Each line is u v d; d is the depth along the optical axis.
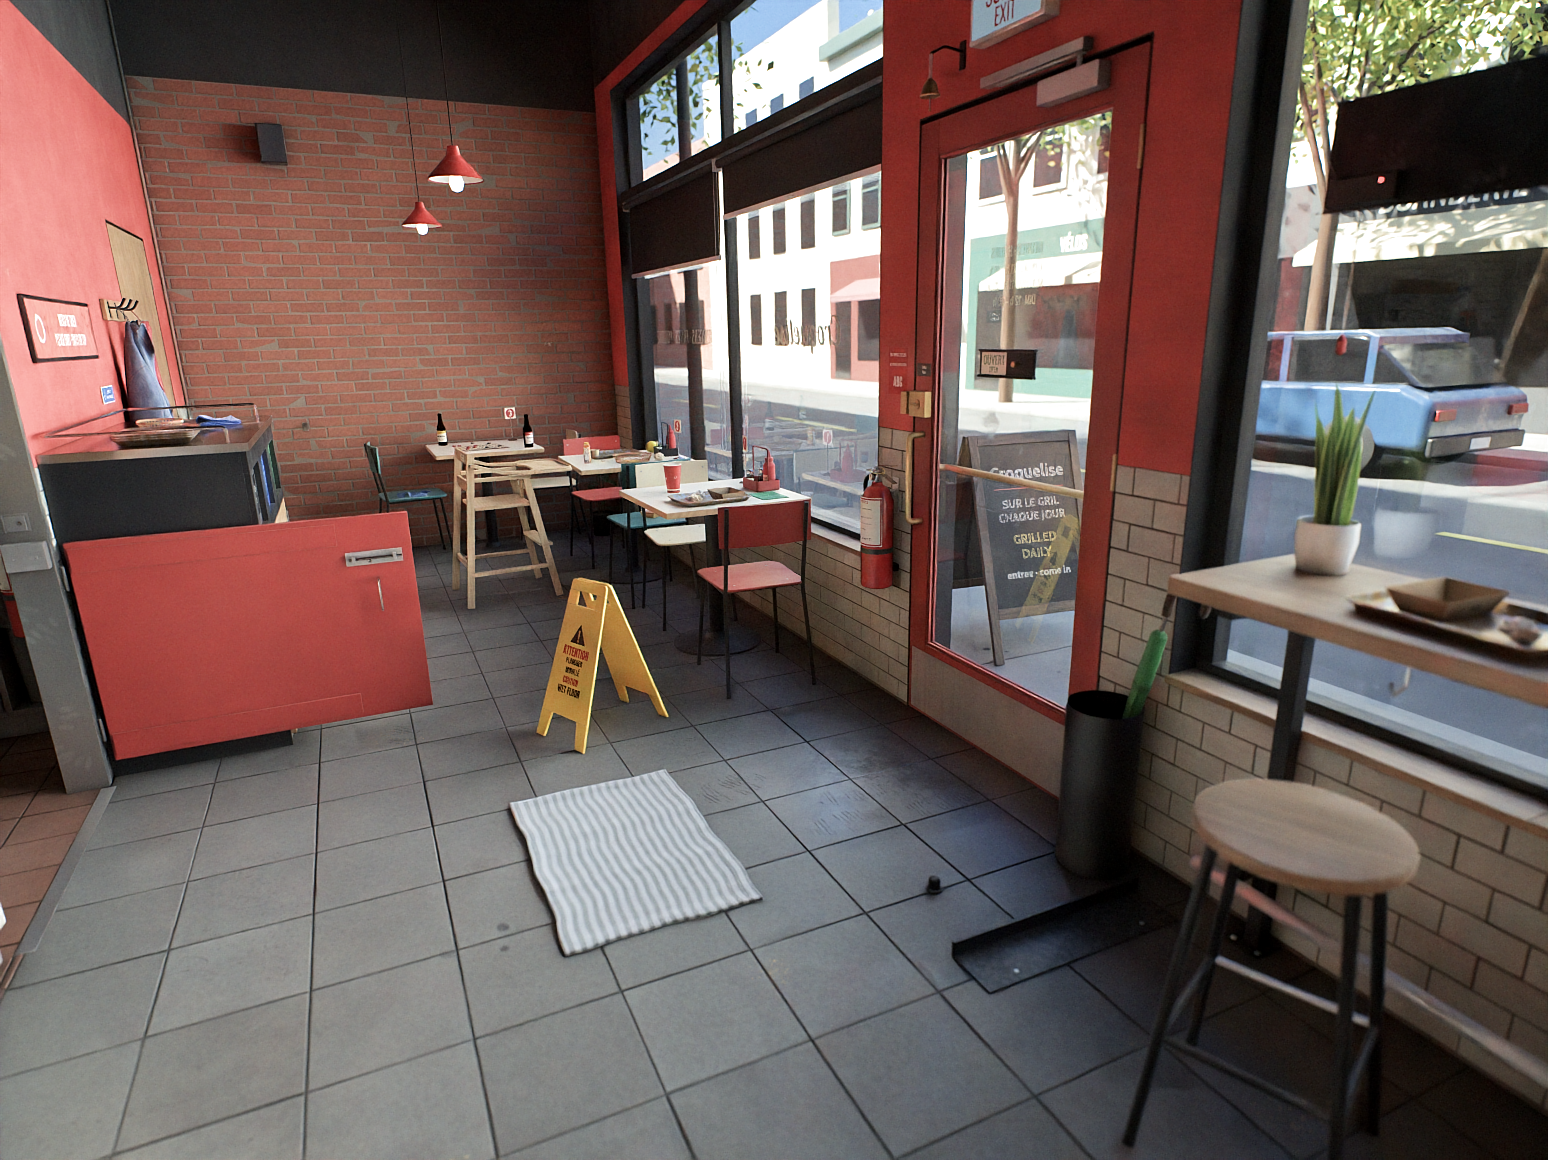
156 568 3.060
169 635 3.125
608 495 5.952
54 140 3.647
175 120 5.466
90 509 2.980
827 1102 1.791
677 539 4.639
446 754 3.323
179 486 3.070
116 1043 1.981
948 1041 1.939
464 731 3.515
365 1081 1.866
